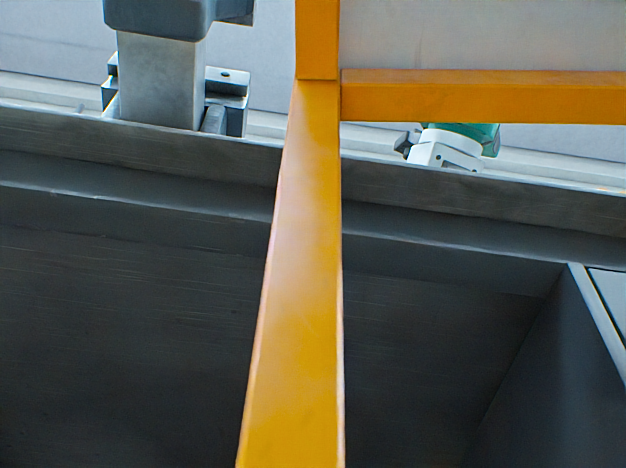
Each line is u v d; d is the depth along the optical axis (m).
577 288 0.404
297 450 0.165
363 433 0.634
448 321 0.528
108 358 0.575
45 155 0.440
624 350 0.361
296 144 0.301
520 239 0.441
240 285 0.512
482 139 0.684
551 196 0.445
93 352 0.571
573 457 0.381
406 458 0.658
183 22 0.418
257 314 0.532
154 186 0.427
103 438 0.656
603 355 0.363
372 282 0.504
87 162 0.438
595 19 0.362
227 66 2.063
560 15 0.362
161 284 0.514
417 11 0.363
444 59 0.381
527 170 2.064
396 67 0.385
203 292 0.518
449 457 0.653
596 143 2.191
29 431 0.653
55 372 0.591
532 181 0.441
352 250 0.426
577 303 0.401
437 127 0.676
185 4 0.410
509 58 0.379
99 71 2.093
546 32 0.368
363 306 0.521
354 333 0.542
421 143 0.693
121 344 0.563
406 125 2.173
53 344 0.566
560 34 0.369
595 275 0.416
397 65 0.384
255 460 0.162
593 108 0.368
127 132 0.426
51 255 0.499
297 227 0.246
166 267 0.502
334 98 0.344
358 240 0.420
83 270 0.508
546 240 0.445
